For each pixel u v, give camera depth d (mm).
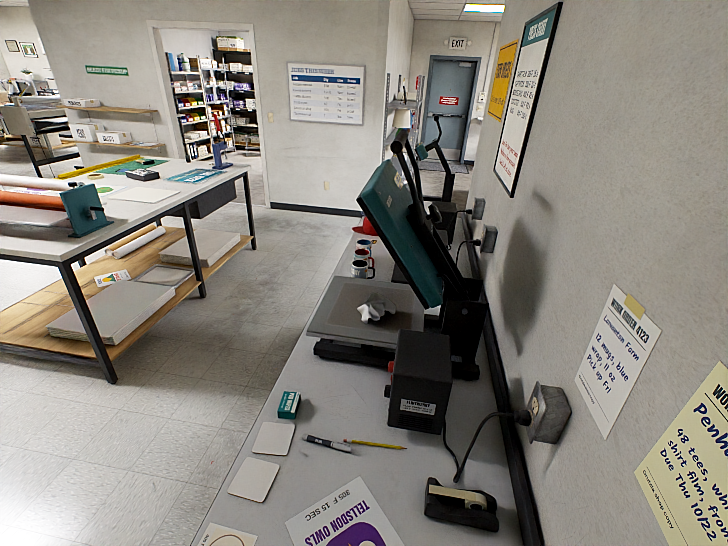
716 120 428
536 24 1258
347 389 1139
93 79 4602
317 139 4499
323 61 4069
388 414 967
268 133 4565
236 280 3307
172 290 2714
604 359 600
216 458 1794
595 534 568
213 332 2644
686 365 428
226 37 7509
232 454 1816
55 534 1475
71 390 2121
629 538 490
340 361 1248
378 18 3789
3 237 1846
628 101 625
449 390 884
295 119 4412
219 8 3986
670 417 443
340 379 1175
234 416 2015
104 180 2811
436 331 1421
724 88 422
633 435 507
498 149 1640
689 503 399
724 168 408
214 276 3352
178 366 2330
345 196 4800
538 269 968
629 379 529
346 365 1232
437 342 1000
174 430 1920
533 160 1130
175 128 4771
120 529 1502
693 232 443
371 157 4496
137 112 4395
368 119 4287
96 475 1693
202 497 1628
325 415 1049
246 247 3927
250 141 8518
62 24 4342
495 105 1903
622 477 520
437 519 815
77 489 1634
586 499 605
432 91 7932
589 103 779
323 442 957
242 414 2029
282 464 912
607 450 563
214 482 1689
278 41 4047
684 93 488
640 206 555
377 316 1183
